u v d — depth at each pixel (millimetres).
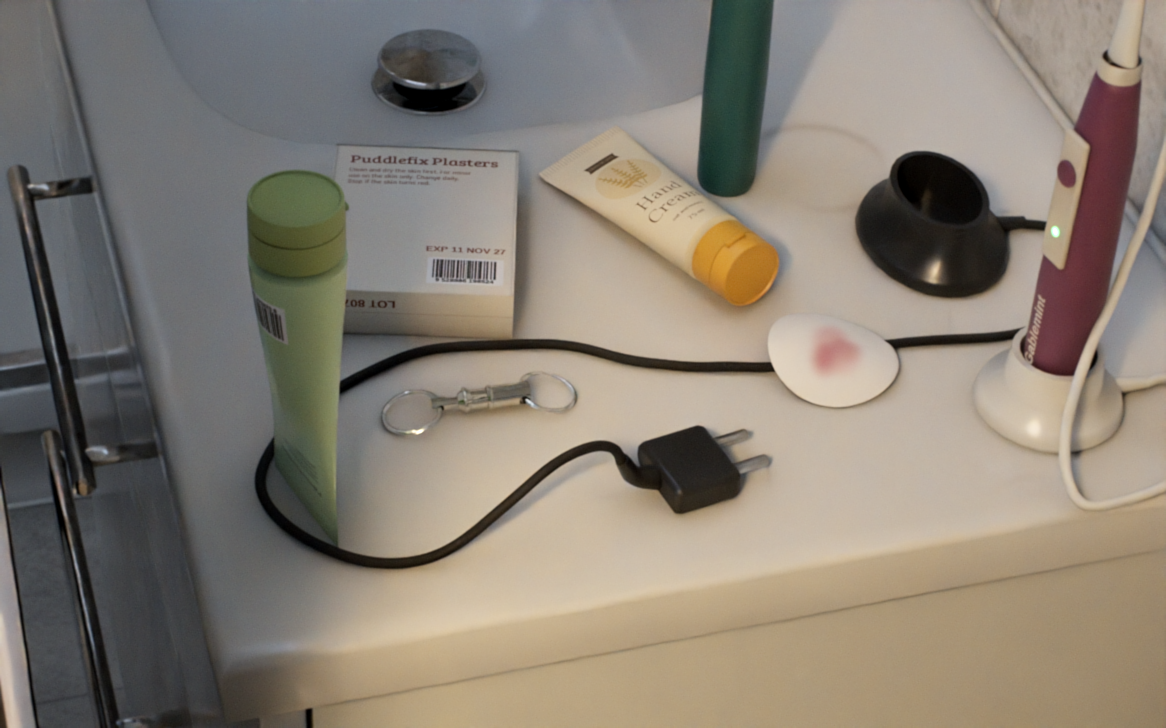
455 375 1056
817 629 1018
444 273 1069
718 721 1038
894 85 1233
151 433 1258
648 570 975
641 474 995
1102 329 1015
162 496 1253
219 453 1014
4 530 607
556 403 1046
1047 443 1032
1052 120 1217
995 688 1078
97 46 1228
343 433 1026
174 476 1007
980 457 1032
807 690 1042
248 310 1082
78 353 1792
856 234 1142
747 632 1007
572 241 1129
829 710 1055
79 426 1237
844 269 1122
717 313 1095
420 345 1070
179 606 1257
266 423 1029
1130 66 940
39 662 2063
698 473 997
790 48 1254
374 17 1493
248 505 992
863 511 1005
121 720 1355
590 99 1432
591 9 1482
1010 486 1020
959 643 1050
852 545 990
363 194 1108
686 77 1362
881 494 1013
